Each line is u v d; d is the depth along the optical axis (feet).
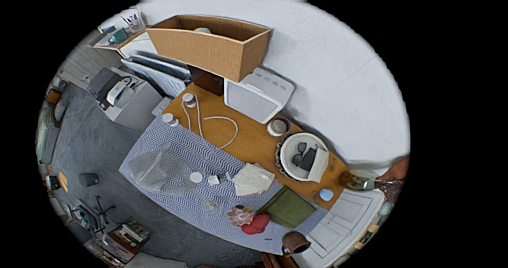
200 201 2.019
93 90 2.507
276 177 2.068
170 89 3.028
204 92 2.291
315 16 0.354
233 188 2.049
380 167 1.234
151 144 2.161
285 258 2.481
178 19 0.956
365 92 0.721
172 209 1.994
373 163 1.373
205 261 3.785
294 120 2.307
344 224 2.057
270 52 1.144
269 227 1.922
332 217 2.706
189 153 2.135
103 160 4.518
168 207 1.999
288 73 1.328
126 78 2.799
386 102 0.543
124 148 4.589
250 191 1.988
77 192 4.215
